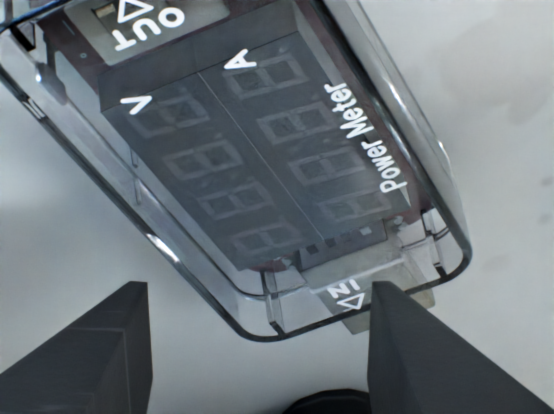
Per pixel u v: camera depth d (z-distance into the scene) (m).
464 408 0.100
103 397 0.106
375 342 0.120
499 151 0.180
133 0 0.130
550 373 0.228
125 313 0.115
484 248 0.197
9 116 0.162
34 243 0.182
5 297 0.190
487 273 0.202
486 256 0.199
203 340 0.205
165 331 0.202
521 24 0.162
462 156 0.180
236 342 0.207
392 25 0.159
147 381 0.124
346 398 0.220
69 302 0.193
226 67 0.139
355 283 0.172
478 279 0.203
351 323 0.190
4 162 0.168
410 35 0.161
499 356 0.221
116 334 0.112
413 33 0.161
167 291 0.194
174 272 0.191
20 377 0.105
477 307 0.209
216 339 0.206
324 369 0.217
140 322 0.119
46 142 0.167
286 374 0.216
